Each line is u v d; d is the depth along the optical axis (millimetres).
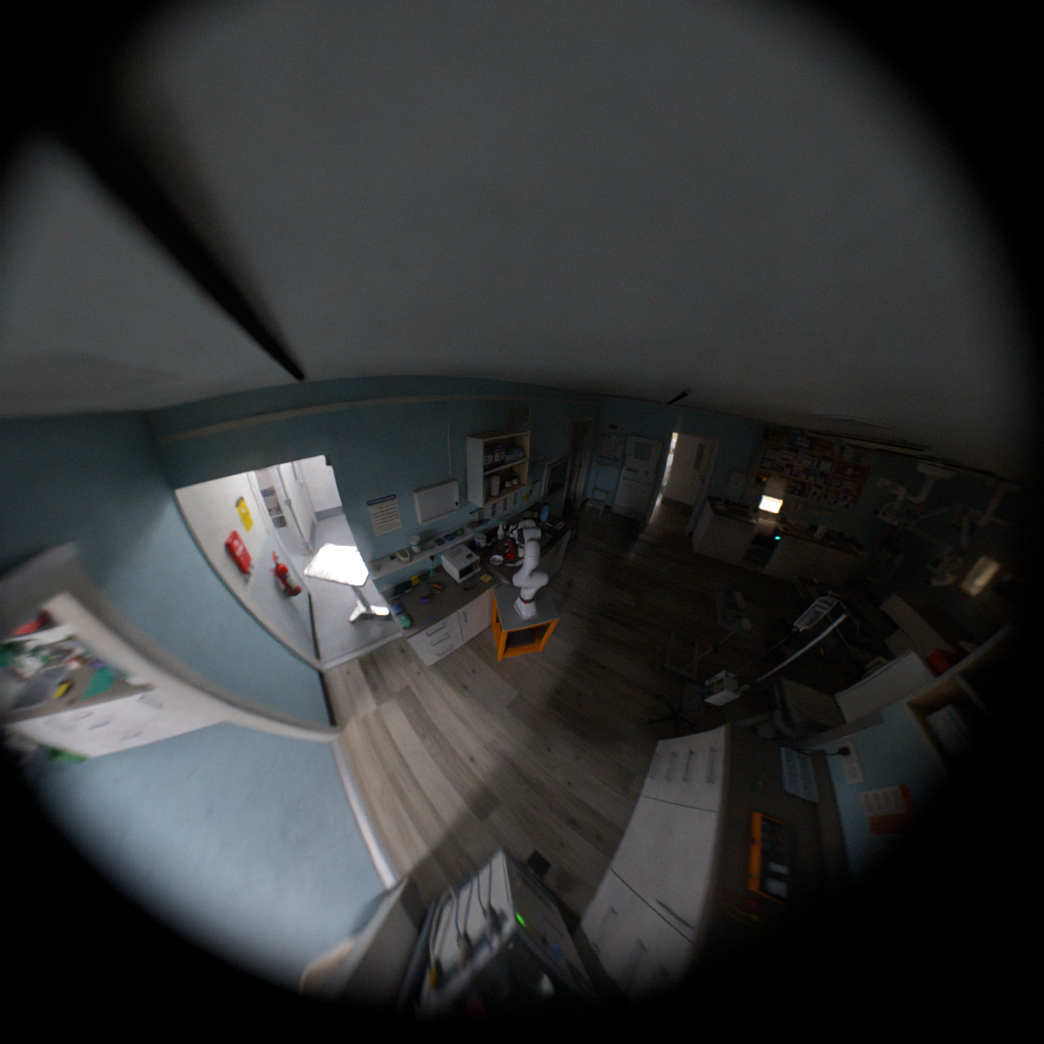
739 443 1755
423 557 1297
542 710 781
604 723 550
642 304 186
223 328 107
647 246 84
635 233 76
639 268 117
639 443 3097
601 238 95
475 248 133
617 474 3803
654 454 2899
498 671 1194
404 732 554
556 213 80
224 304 60
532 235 110
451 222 95
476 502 1628
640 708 559
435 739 544
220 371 219
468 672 1180
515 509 2300
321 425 852
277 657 488
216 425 407
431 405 1318
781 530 921
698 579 1636
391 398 1092
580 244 111
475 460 1530
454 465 1563
